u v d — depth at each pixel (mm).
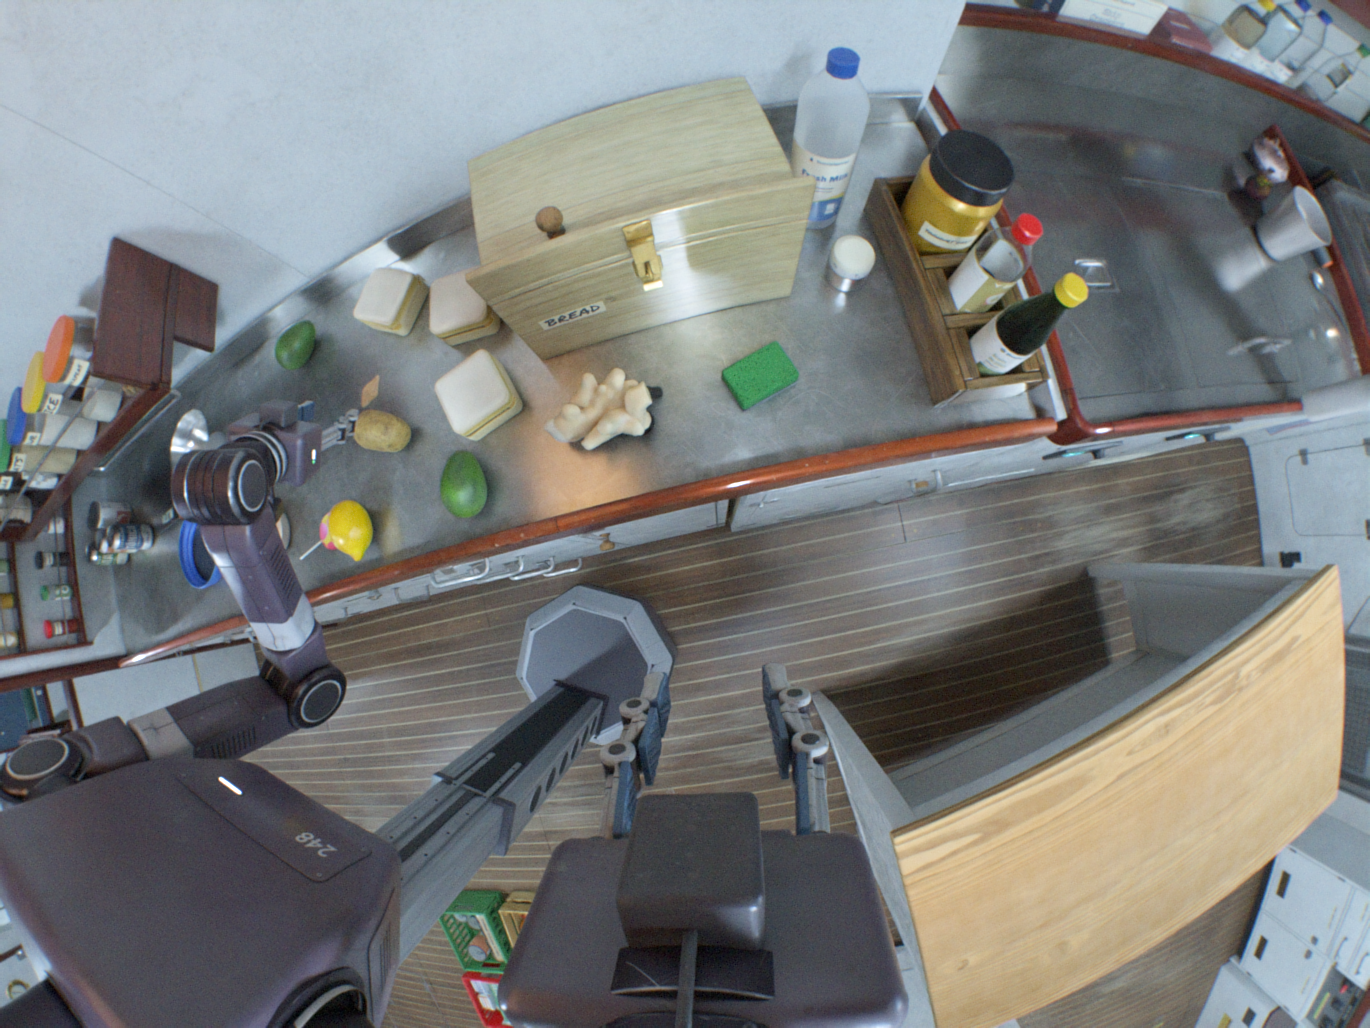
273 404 396
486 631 1715
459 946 1762
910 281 494
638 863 95
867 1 297
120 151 248
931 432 557
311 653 497
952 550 1390
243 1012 152
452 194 576
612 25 341
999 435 504
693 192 412
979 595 1384
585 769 1695
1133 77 326
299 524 756
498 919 1738
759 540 1509
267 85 282
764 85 451
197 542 820
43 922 122
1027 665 1366
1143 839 547
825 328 569
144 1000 126
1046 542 1316
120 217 331
